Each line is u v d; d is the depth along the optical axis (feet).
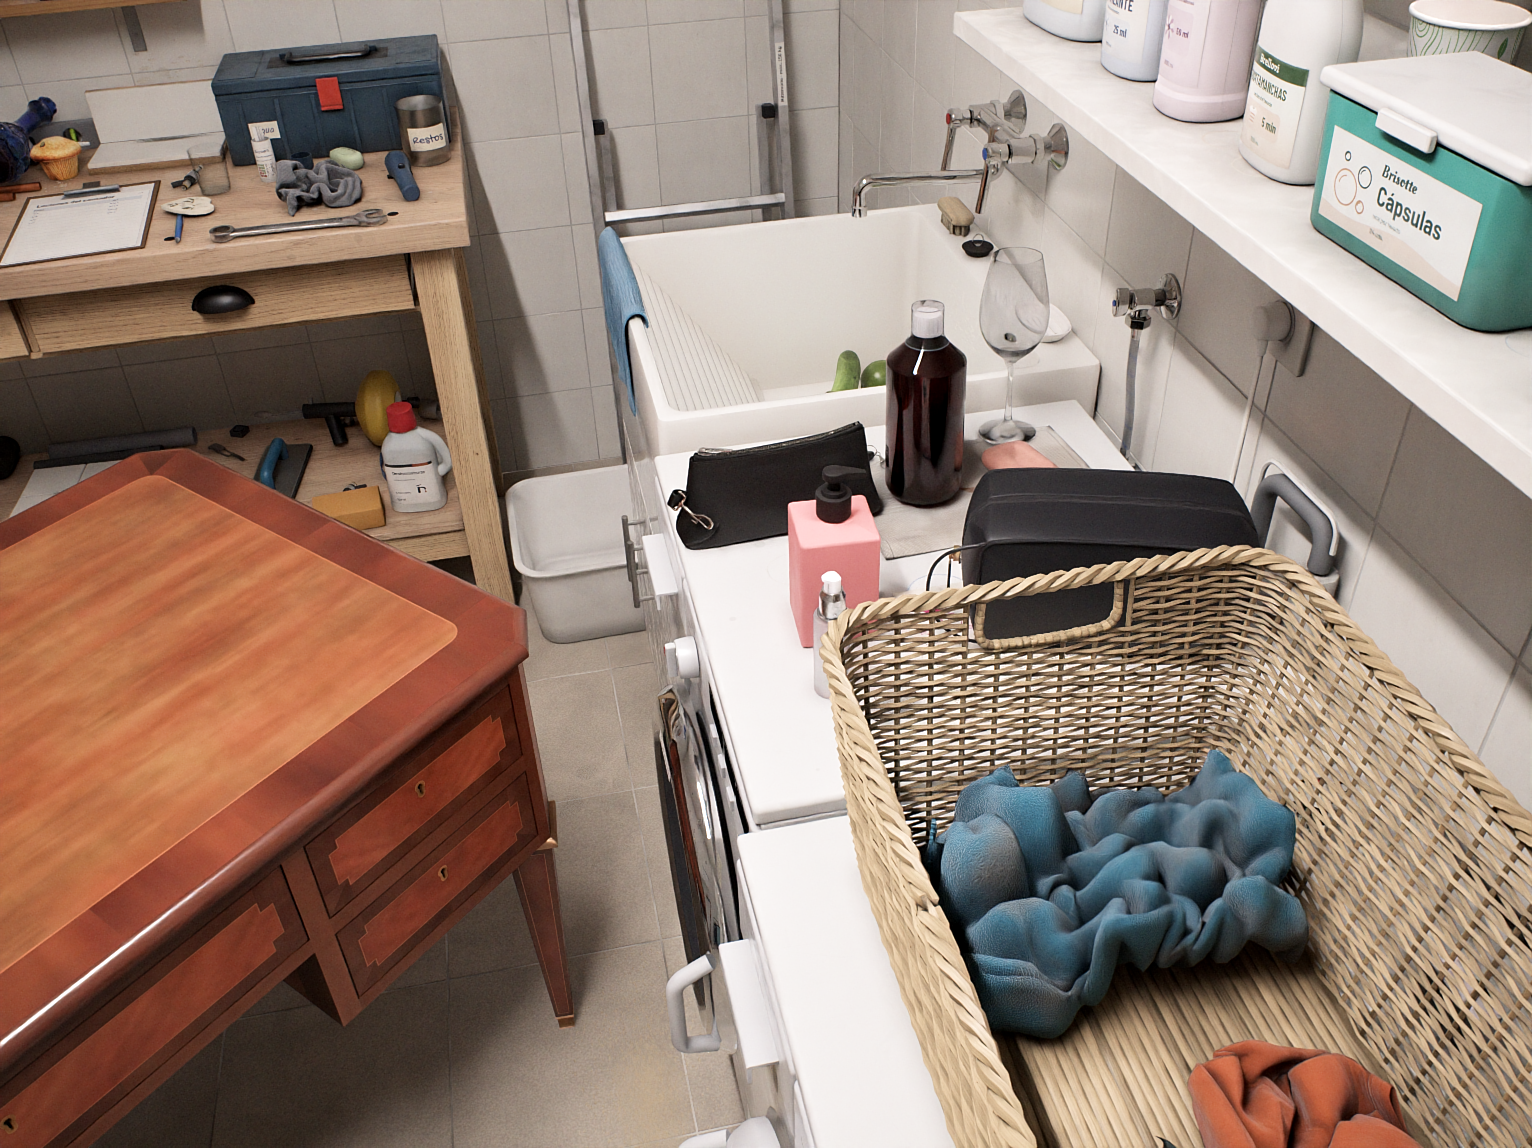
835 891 3.466
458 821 4.882
